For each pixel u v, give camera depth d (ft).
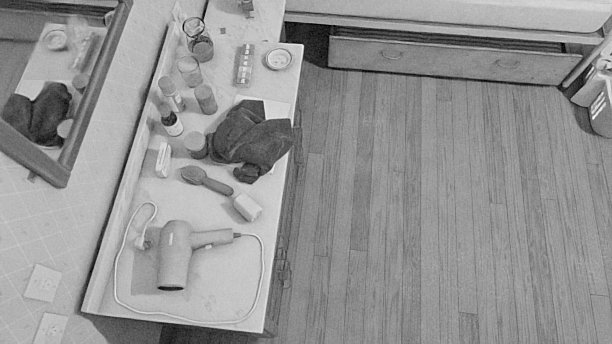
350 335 6.756
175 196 4.668
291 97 5.178
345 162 7.985
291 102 5.149
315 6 7.371
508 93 8.573
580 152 8.024
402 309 6.908
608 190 7.711
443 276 7.116
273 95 5.192
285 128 4.956
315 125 8.315
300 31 9.274
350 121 8.345
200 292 4.250
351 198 7.692
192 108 5.127
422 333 6.759
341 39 7.890
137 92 4.847
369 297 6.989
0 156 2.952
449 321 6.828
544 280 7.077
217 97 5.187
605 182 7.774
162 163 4.610
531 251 7.274
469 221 7.498
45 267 3.513
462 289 7.028
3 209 3.026
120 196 4.430
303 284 7.083
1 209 3.008
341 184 7.805
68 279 3.878
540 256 7.238
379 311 6.899
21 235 3.228
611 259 7.209
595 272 7.124
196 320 4.143
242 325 4.121
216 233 4.308
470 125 8.283
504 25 7.305
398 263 7.210
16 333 3.282
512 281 7.074
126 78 4.569
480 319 6.837
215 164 4.821
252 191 4.684
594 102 8.232
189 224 4.359
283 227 5.714
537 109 8.414
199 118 5.069
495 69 8.182
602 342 6.688
